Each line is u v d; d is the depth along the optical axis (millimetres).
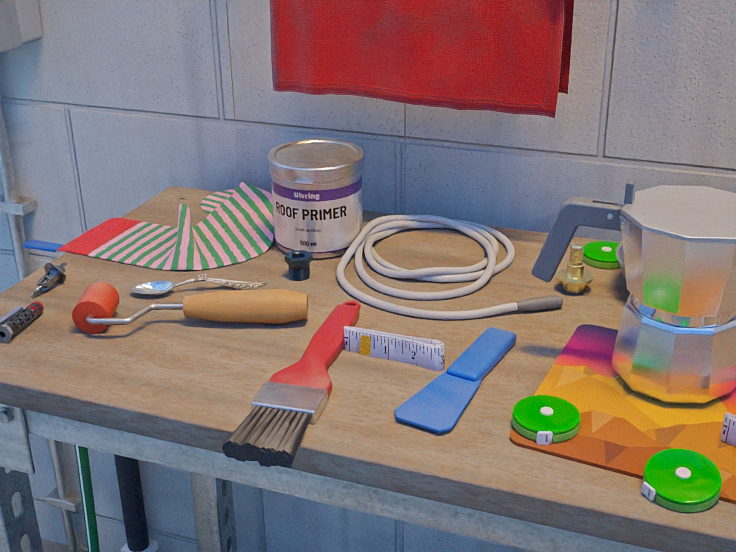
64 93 1242
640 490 657
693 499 632
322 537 1400
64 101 1247
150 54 1174
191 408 755
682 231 682
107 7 1168
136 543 1497
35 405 793
